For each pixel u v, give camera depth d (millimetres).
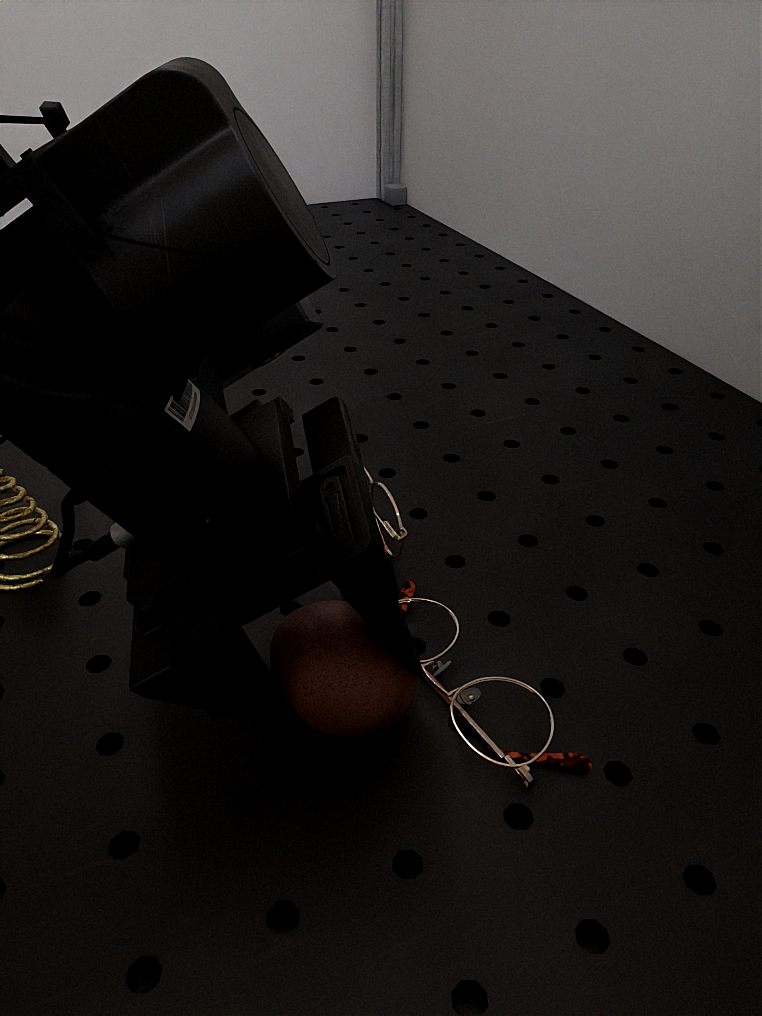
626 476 503
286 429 287
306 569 252
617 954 253
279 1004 240
